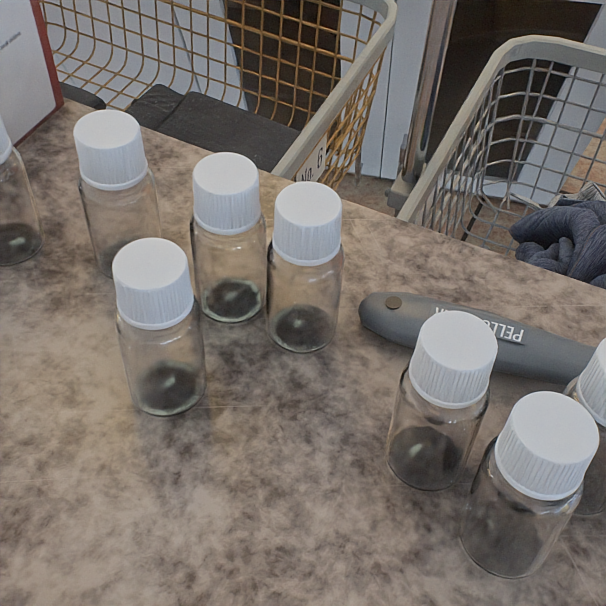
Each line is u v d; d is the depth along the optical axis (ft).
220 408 1.210
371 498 1.127
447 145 2.807
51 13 5.005
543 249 3.004
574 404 0.917
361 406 1.224
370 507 1.118
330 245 1.128
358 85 3.229
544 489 0.907
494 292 1.389
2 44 1.445
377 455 1.171
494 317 1.262
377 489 1.136
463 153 3.145
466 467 1.166
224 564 1.058
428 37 2.412
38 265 1.380
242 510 1.106
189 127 3.592
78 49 5.327
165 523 1.090
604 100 4.573
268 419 1.201
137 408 1.204
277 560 1.064
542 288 1.400
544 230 3.039
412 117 2.631
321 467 1.154
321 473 1.148
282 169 2.687
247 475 1.141
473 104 2.972
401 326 1.265
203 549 1.069
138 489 1.120
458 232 5.751
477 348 0.962
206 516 1.099
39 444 1.160
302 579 1.050
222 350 1.281
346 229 1.473
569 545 1.100
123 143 1.176
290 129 3.617
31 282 1.354
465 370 0.941
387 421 1.209
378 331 1.284
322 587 1.045
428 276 1.406
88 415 1.193
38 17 1.510
